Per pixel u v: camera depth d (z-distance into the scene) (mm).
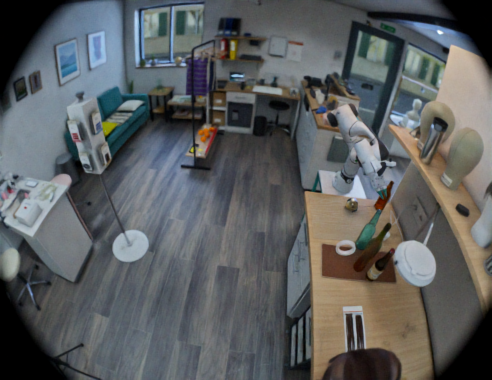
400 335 771
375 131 4087
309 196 1443
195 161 2946
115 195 2516
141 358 1277
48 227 1276
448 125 763
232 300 1777
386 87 3482
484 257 457
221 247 2167
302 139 3082
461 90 739
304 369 1348
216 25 3139
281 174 3081
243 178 2952
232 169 3070
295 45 3268
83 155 1230
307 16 2914
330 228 1259
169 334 1480
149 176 2827
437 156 927
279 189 2856
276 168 3170
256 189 2820
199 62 2296
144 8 2979
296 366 1170
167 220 2339
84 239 1773
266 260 2103
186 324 1569
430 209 1019
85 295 1552
